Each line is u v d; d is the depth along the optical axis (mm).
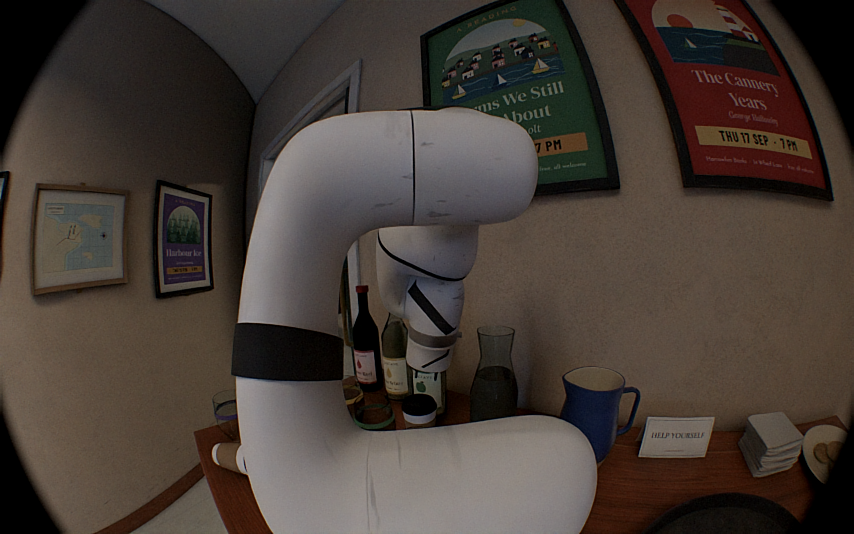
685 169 303
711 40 158
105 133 431
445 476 85
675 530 133
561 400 519
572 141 443
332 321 126
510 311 585
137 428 619
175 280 1036
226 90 1237
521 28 442
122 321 669
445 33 575
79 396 342
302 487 71
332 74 961
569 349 505
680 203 335
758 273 232
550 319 528
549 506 74
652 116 333
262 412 77
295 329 95
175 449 811
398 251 293
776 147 142
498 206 152
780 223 180
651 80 309
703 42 177
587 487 81
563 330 512
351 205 133
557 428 104
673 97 284
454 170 133
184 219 1091
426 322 362
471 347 658
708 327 315
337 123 125
